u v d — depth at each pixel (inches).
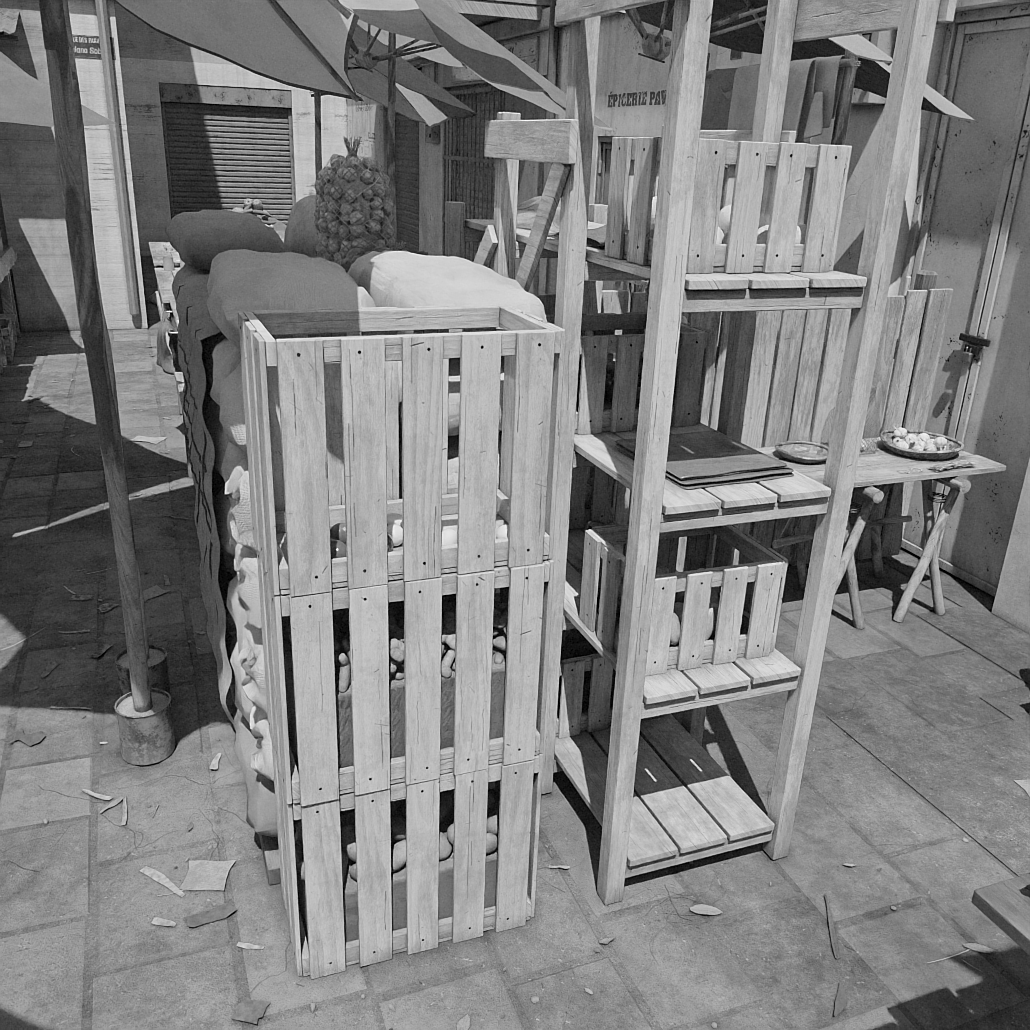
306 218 133.86
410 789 78.59
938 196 162.15
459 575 73.06
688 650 88.09
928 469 141.66
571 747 107.44
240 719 102.83
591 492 121.15
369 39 191.72
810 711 92.30
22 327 332.08
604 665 107.53
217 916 88.18
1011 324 151.10
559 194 84.28
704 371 99.38
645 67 238.19
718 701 88.07
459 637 74.90
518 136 90.39
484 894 85.76
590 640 94.16
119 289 338.97
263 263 83.84
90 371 88.41
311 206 134.93
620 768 85.82
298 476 65.33
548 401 70.61
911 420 161.59
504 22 313.03
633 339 94.07
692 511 78.55
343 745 76.19
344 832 83.64
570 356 88.70
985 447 158.21
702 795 100.35
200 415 93.29
